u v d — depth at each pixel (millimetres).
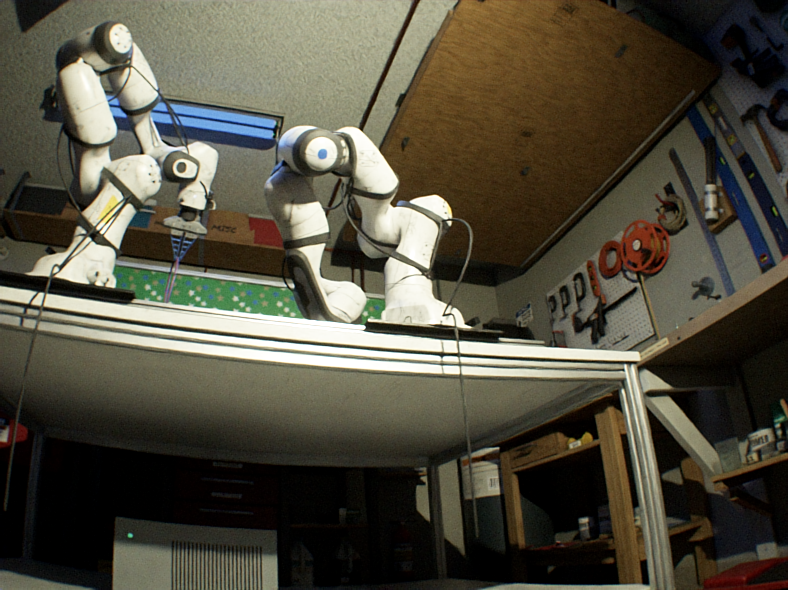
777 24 1599
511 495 2289
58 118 2241
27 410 1404
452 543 2713
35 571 1062
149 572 946
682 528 1612
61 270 775
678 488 1905
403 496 2780
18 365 995
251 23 1956
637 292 2374
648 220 2386
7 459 1646
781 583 926
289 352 878
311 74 2233
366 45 2111
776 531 1370
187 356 823
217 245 2860
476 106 2085
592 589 1027
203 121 2324
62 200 2580
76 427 1590
